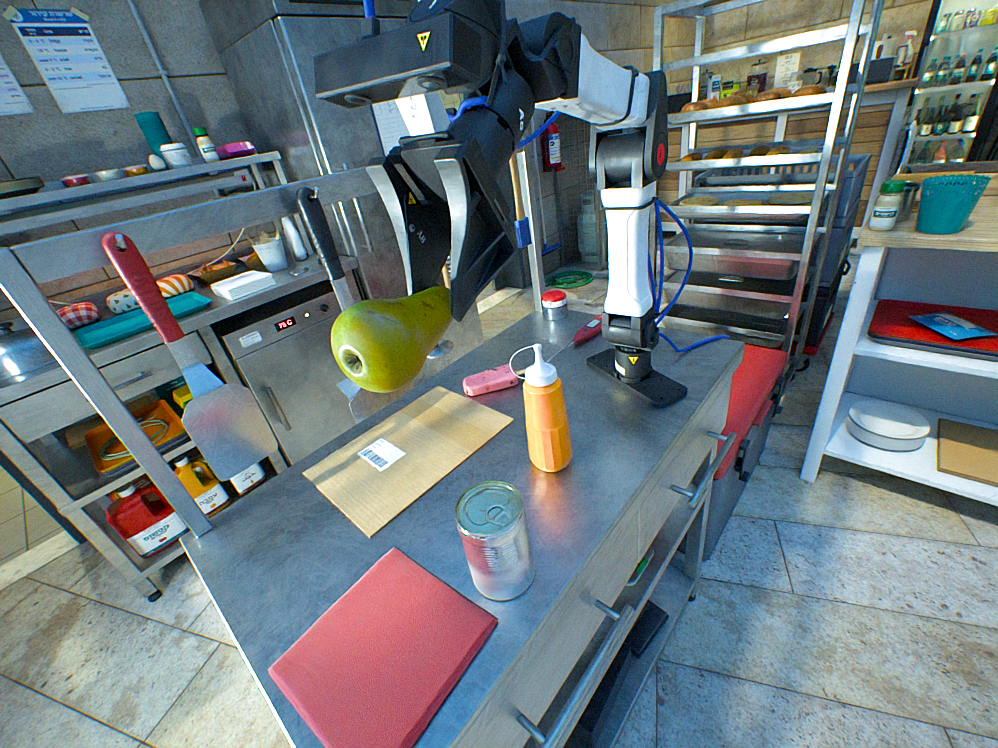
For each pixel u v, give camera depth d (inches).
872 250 44.98
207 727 46.63
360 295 76.88
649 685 43.68
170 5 66.16
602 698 36.50
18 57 56.70
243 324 62.65
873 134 116.82
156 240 20.10
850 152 121.56
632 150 22.27
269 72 62.70
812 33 48.26
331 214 70.16
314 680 16.80
